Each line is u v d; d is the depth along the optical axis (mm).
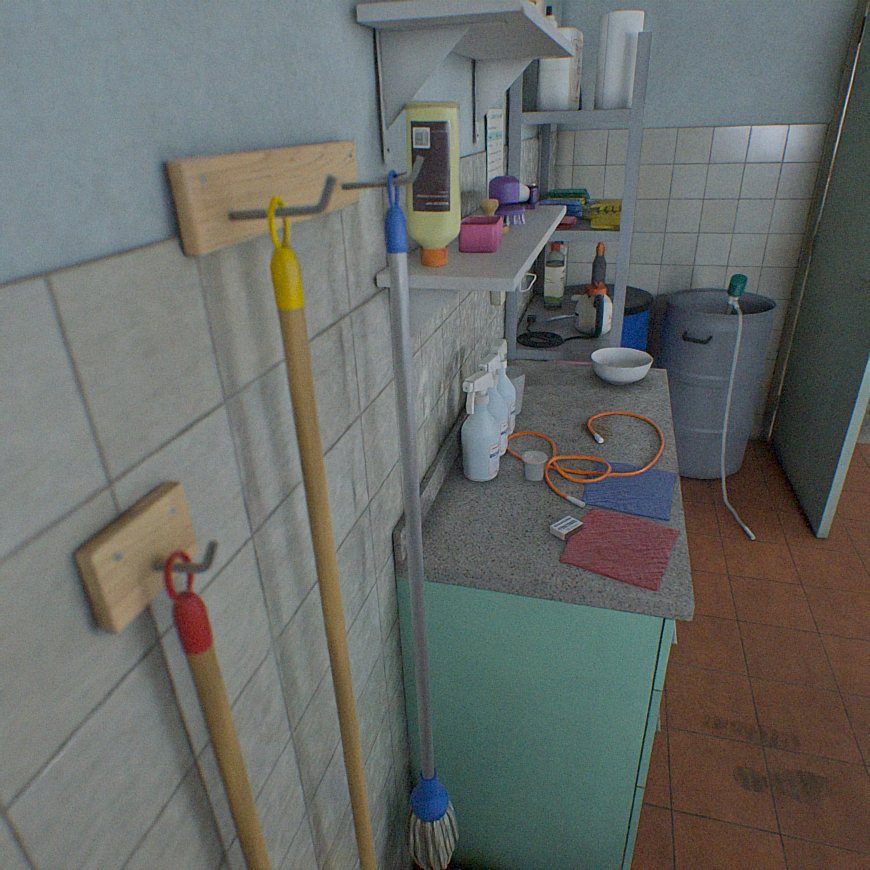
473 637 1155
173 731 554
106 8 418
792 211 2848
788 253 2926
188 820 588
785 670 1983
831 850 1502
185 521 514
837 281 2571
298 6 649
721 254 3002
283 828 788
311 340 738
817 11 2525
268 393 656
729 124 2769
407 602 1160
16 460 380
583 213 2144
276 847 774
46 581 409
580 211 2018
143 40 452
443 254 929
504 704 1211
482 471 1338
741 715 1842
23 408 382
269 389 657
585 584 1050
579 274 3216
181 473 531
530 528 1196
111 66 426
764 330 2713
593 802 1268
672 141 2851
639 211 3013
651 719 1131
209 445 566
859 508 2760
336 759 943
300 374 575
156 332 487
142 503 478
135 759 509
